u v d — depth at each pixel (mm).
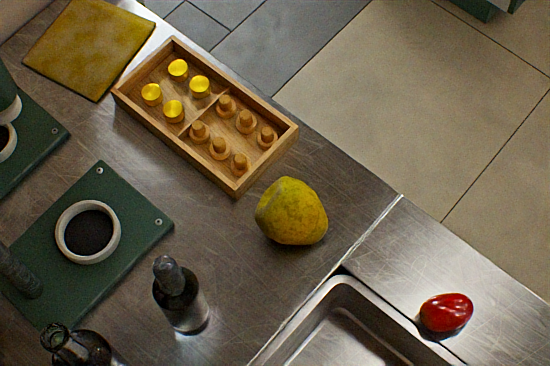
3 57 1159
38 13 1201
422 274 978
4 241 1021
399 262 986
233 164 1038
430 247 993
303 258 994
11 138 1058
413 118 2116
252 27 2276
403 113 2124
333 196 1031
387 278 977
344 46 2232
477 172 2035
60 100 1118
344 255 994
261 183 1044
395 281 975
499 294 961
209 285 983
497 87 2151
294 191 946
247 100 1082
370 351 1050
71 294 970
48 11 1194
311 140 1070
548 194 1998
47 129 1080
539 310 949
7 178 1048
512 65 2182
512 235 1951
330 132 2106
